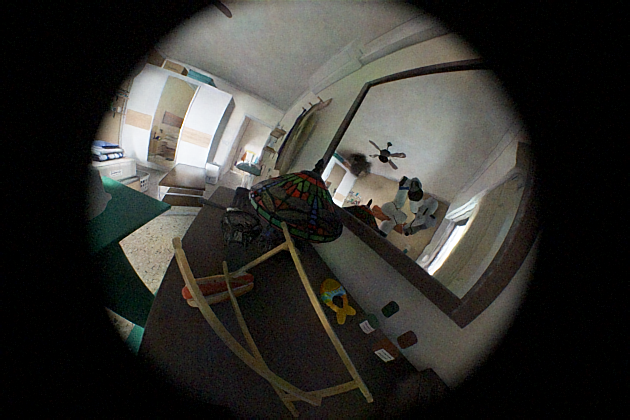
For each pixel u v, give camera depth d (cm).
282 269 26.5
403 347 7.8
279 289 20.5
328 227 18.8
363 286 26.6
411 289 16.9
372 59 34.3
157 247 42.4
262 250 24.8
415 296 15.5
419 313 13.0
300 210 16.8
